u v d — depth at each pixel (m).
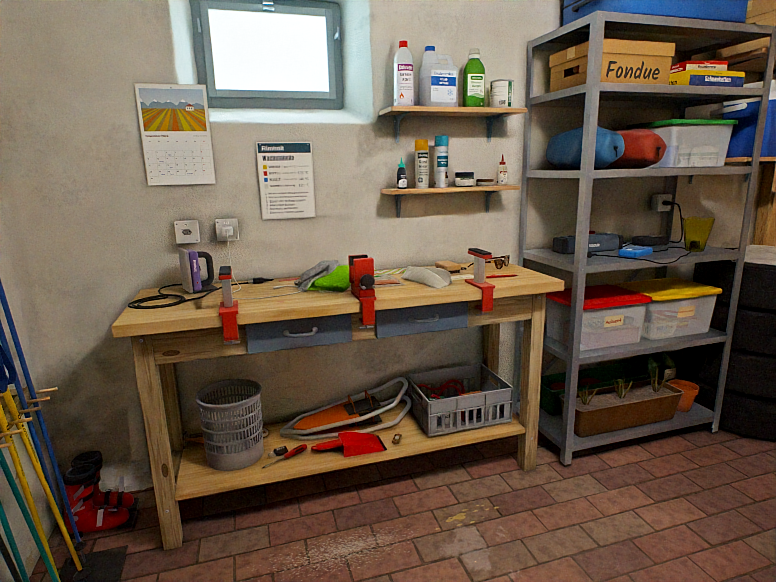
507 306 1.961
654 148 1.995
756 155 2.126
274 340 1.695
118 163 1.828
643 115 2.451
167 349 1.615
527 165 2.311
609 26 1.962
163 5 1.758
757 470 2.148
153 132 1.829
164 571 1.678
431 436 2.084
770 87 2.065
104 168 1.819
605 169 2.071
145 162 1.844
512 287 1.858
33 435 1.499
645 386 2.469
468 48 2.117
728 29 1.942
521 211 2.352
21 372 1.764
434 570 1.654
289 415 2.254
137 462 2.096
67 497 1.790
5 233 1.751
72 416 1.980
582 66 1.954
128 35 1.750
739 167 2.115
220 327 1.649
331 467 1.894
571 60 2.013
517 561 1.683
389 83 2.057
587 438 2.247
